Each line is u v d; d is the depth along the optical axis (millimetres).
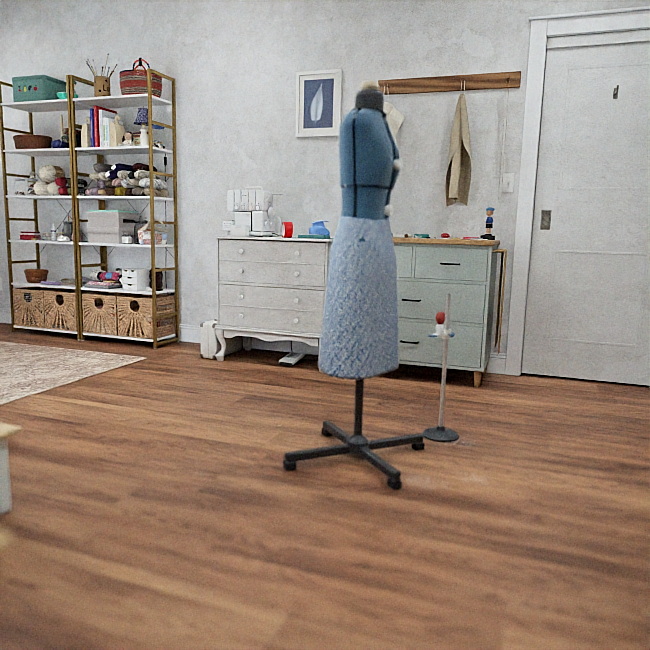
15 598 1401
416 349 3516
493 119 3603
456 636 1308
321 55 3916
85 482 2040
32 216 4962
